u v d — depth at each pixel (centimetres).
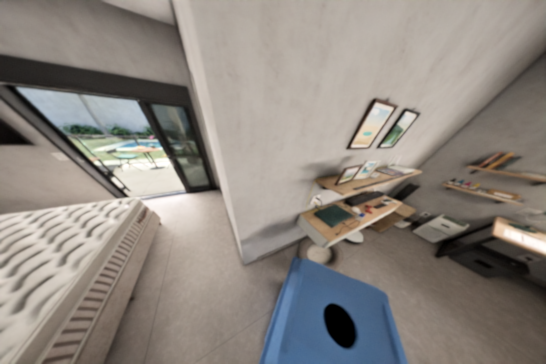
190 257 131.2
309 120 47.0
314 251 142.4
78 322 61.7
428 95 71.1
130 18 108.2
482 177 142.5
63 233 87.7
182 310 94.4
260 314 95.4
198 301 99.8
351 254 147.4
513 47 77.5
